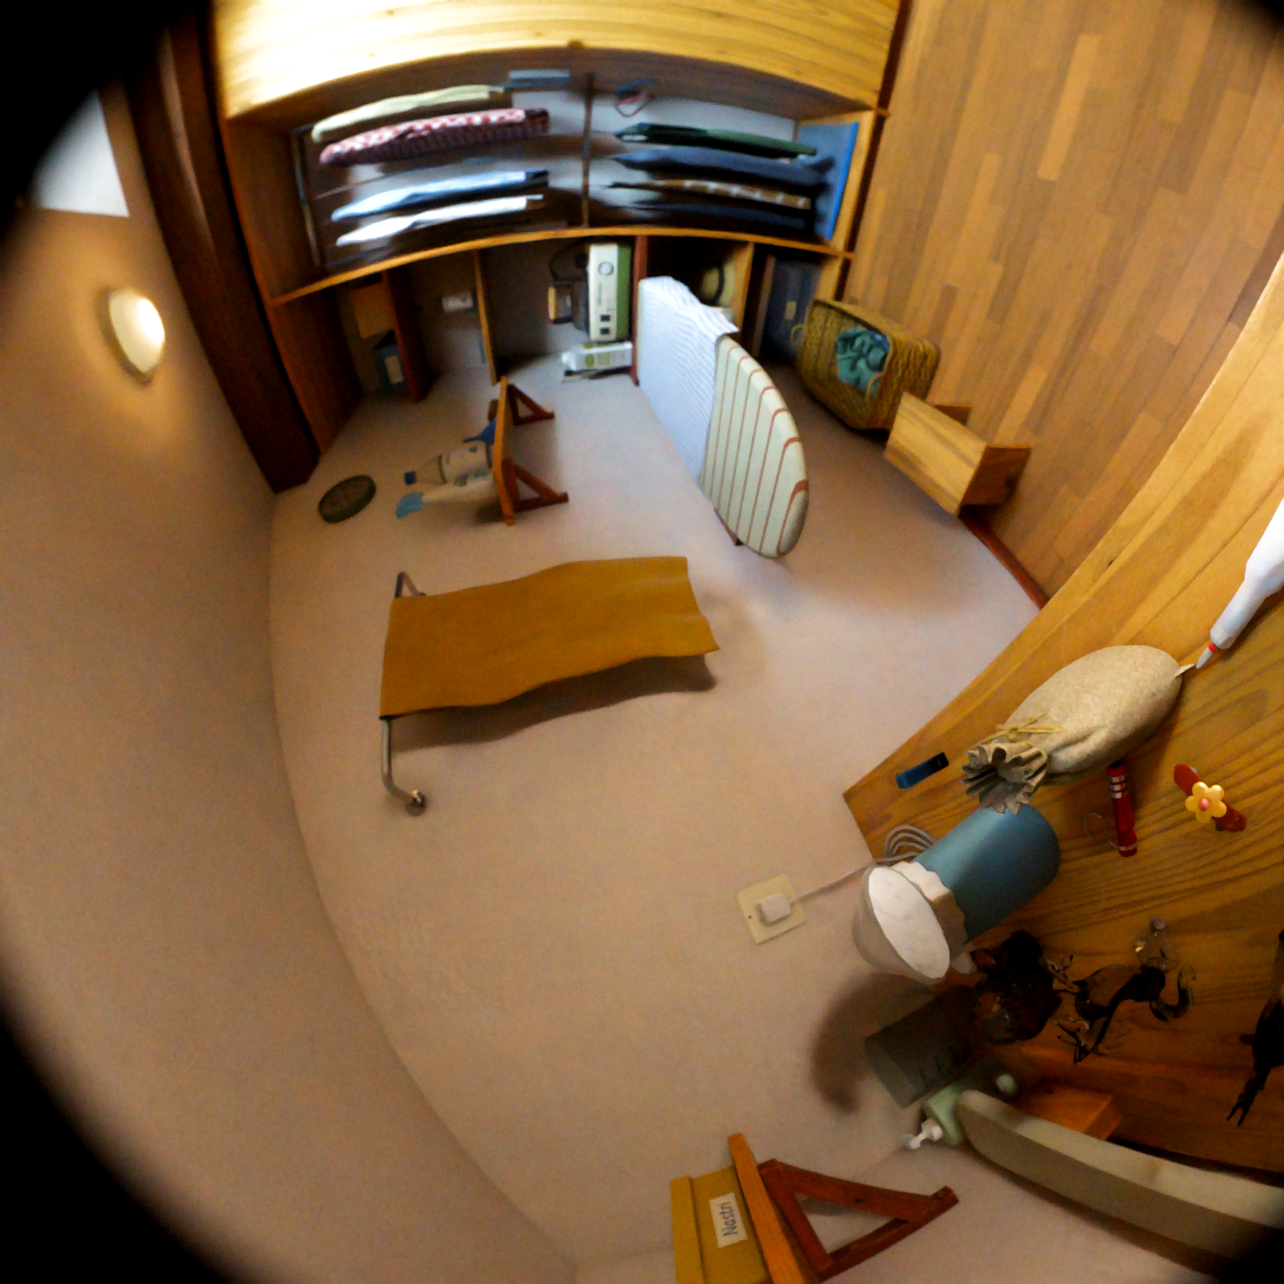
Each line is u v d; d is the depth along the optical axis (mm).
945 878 274
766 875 573
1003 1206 139
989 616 959
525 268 1339
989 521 1178
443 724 642
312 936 342
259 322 628
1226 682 149
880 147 917
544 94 767
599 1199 242
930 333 1140
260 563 727
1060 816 281
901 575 1001
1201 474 145
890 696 788
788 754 697
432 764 597
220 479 586
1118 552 211
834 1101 365
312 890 408
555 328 1614
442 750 614
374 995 359
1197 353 460
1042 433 914
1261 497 114
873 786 565
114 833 127
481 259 1093
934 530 1141
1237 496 127
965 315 992
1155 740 199
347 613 740
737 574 931
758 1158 306
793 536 677
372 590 785
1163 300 476
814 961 498
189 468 448
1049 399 858
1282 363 79
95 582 181
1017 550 1104
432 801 561
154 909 133
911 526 1134
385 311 1018
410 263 1097
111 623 202
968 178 735
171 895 163
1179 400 541
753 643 826
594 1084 358
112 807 136
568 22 394
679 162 895
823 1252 146
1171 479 164
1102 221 500
